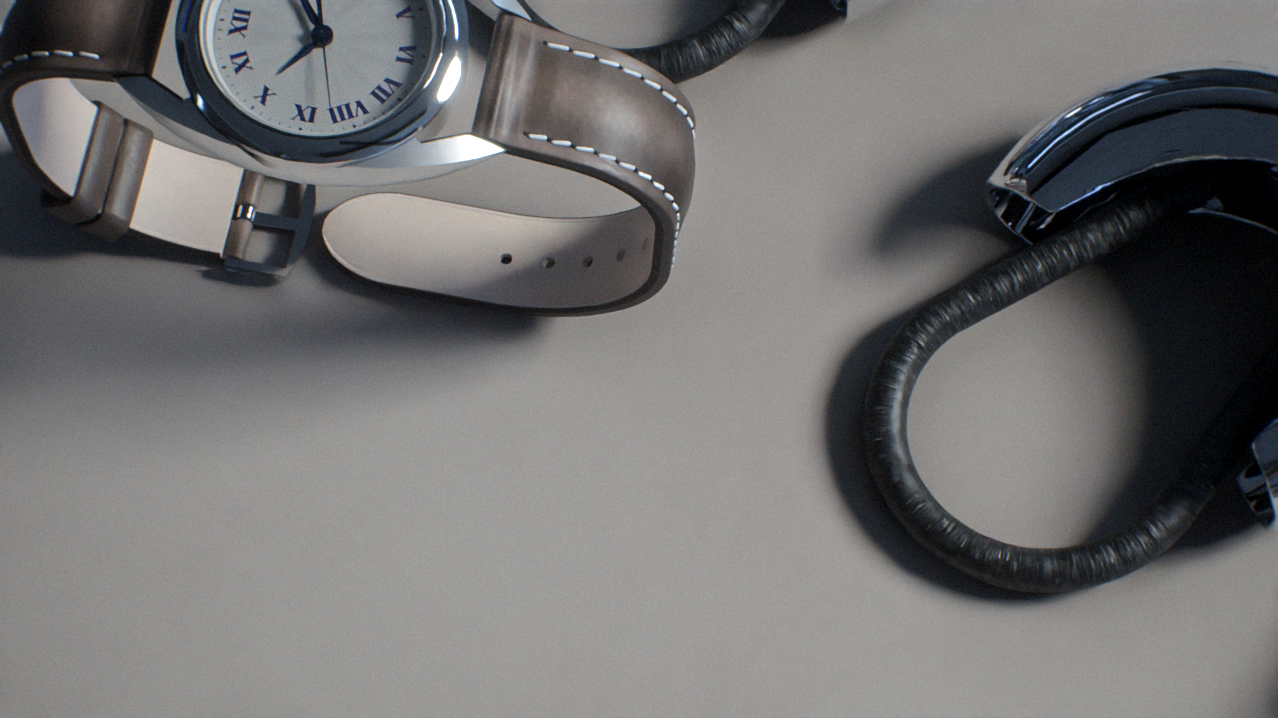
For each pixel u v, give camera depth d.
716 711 0.353
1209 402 0.368
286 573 0.357
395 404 0.365
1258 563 0.361
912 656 0.356
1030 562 0.354
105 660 0.352
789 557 0.360
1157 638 0.358
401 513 0.360
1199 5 0.388
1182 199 0.366
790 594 0.358
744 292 0.372
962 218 0.376
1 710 0.350
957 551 0.355
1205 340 0.371
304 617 0.355
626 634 0.356
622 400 0.366
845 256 0.374
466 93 0.380
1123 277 0.374
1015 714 0.354
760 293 0.372
